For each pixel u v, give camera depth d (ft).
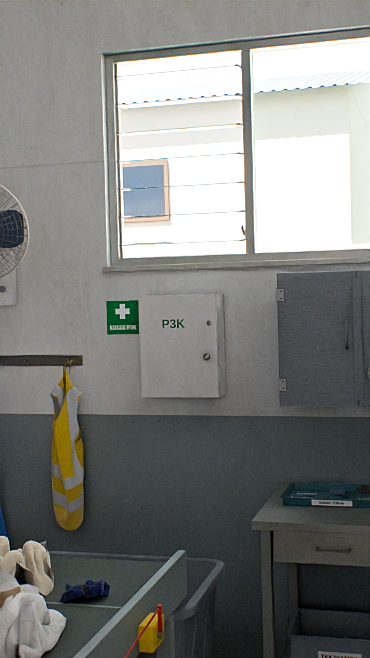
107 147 14.097
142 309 13.365
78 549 14.348
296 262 13.146
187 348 13.207
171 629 9.838
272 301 13.347
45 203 14.240
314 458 13.282
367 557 10.947
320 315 12.246
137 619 8.848
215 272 13.558
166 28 13.594
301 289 12.299
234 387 13.558
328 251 13.260
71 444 13.757
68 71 14.041
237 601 13.690
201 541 13.799
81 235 14.102
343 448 13.163
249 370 13.485
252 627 13.645
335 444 13.191
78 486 13.829
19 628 7.615
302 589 13.416
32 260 14.342
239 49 13.479
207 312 13.104
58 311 14.261
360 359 12.120
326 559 11.081
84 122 14.007
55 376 14.324
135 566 10.335
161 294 13.798
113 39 13.823
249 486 13.562
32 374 14.428
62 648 7.982
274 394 13.400
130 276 13.918
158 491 13.948
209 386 13.144
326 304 12.218
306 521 11.108
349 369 12.174
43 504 14.475
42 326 14.346
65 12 14.011
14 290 14.341
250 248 13.583
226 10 13.340
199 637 11.284
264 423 13.458
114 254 14.145
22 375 14.475
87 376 14.179
